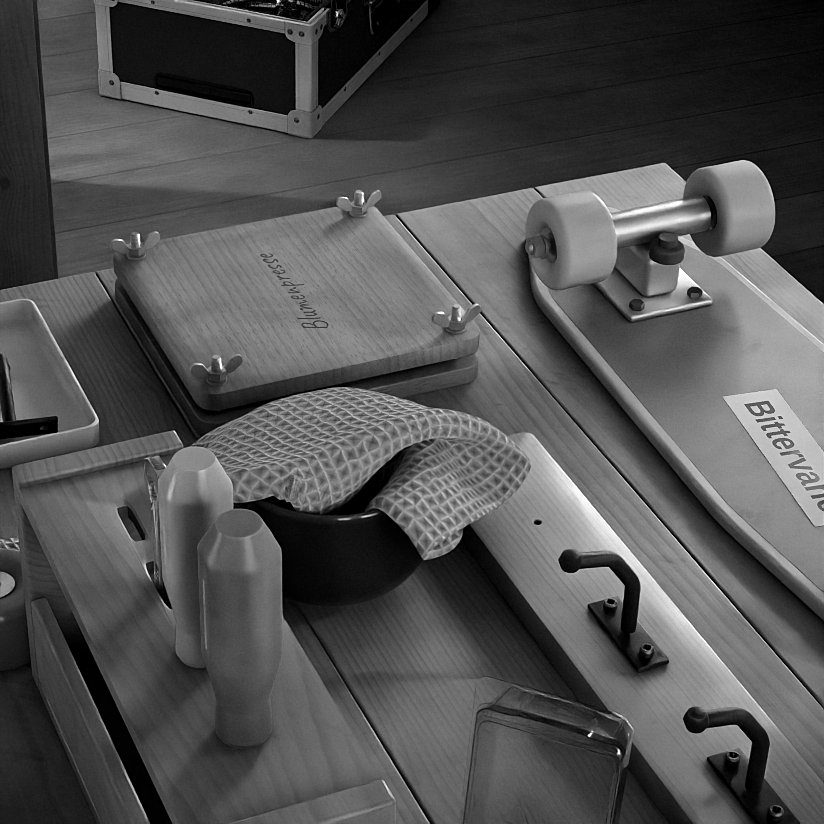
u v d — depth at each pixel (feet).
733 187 4.320
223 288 4.248
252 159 10.233
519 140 10.481
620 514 3.837
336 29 10.414
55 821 3.165
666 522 3.822
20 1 7.801
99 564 3.020
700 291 4.369
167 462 3.229
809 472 3.898
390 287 4.270
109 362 4.203
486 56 11.280
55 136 10.374
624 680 3.376
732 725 3.296
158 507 2.883
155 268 4.305
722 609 3.622
